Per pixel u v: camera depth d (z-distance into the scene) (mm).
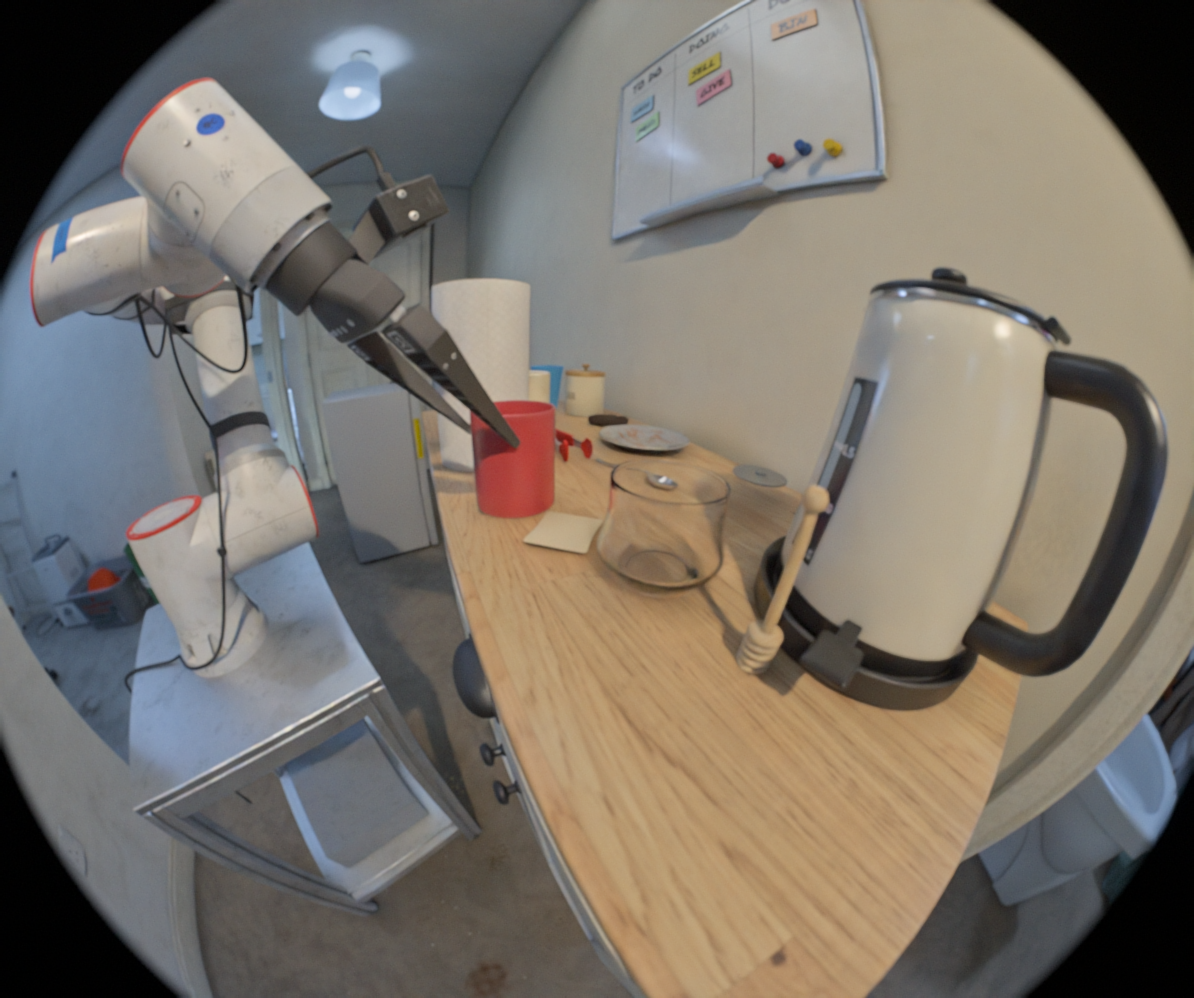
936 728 132
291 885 268
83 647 592
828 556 177
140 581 961
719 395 557
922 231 221
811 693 167
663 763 137
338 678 347
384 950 350
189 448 885
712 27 260
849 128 220
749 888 84
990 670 158
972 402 105
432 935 418
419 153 1428
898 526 140
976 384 101
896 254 257
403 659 1171
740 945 64
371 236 169
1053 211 91
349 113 693
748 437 522
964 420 109
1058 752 135
